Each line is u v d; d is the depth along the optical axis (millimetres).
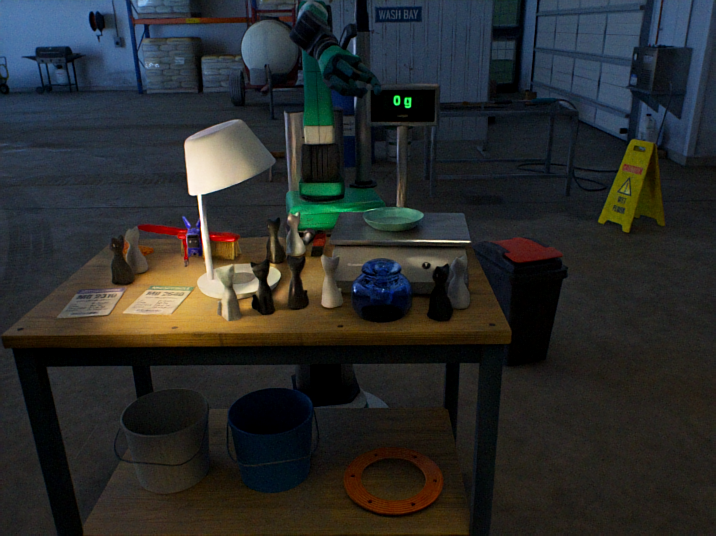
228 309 1275
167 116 10848
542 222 4747
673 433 2301
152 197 5634
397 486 1615
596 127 8880
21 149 8049
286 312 1318
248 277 1459
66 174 6599
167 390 1713
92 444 2291
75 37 15416
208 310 1334
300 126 1968
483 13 6719
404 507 1518
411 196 5523
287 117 1962
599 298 3429
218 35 15367
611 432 2312
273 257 1579
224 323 1274
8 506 2000
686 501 1976
